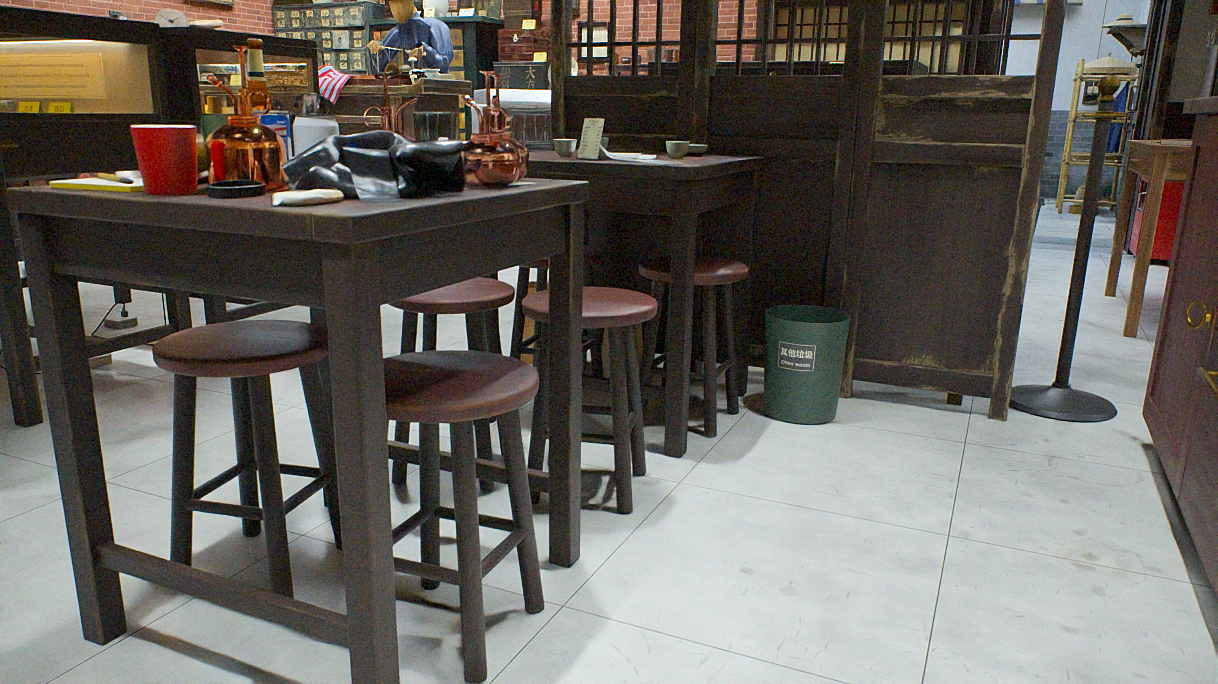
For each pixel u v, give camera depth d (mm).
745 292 2633
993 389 2531
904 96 2457
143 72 2600
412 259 1133
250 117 1229
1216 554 1466
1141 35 8252
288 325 1647
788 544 1789
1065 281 4755
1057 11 2254
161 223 1121
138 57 2594
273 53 2969
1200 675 1388
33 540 1755
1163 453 1993
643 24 6754
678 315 2135
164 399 2608
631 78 2780
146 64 2587
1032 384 2827
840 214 2599
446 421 1231
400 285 1117
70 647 1411
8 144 2224
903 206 2540
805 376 2435
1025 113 2356
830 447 2317
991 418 2552
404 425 2012
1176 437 1922
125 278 1202
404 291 1126
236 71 6706
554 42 2855
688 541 1795
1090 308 4083
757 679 1360
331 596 1571
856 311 2645
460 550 1302
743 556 1738
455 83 5850
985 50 5816
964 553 1764
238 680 1337
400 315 3718
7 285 2268
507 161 1354
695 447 2301
